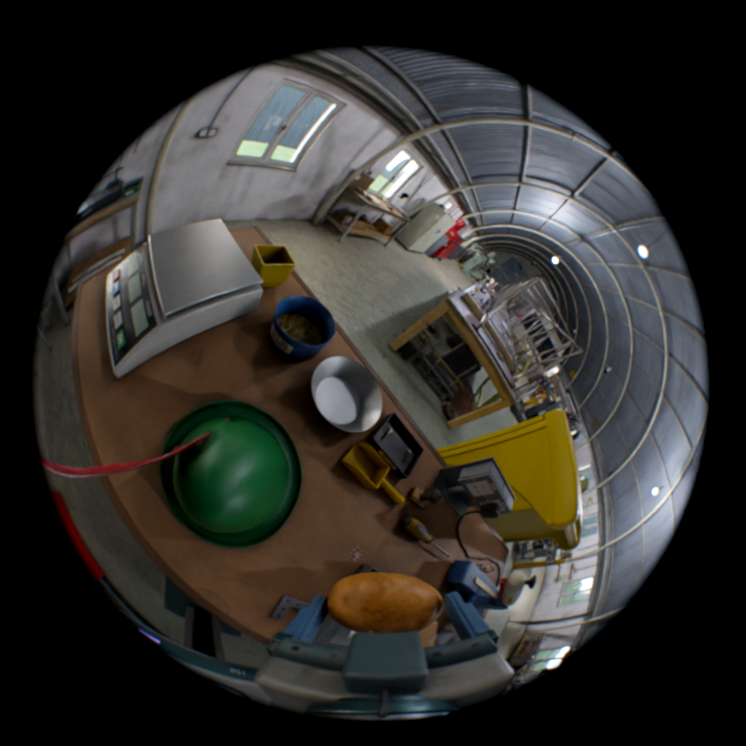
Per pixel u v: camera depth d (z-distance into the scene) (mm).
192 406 265
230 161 873
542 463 782
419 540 410
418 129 1171
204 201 1095
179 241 237
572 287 7602
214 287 269
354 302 2265
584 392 6964
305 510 311
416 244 4527
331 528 321
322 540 300
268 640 126
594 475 4207
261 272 380
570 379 8792
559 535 757
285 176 1506
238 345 360
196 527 188
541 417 962
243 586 179
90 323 124
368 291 2548
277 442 326
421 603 99
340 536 322
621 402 3796
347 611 93
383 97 574
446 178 2999
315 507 324
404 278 3502
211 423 236
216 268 281
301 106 587
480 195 3321
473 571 375
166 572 108
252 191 1432
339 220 2661
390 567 338
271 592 199
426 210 3775
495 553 553
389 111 945
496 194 3115
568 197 1555
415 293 3466
